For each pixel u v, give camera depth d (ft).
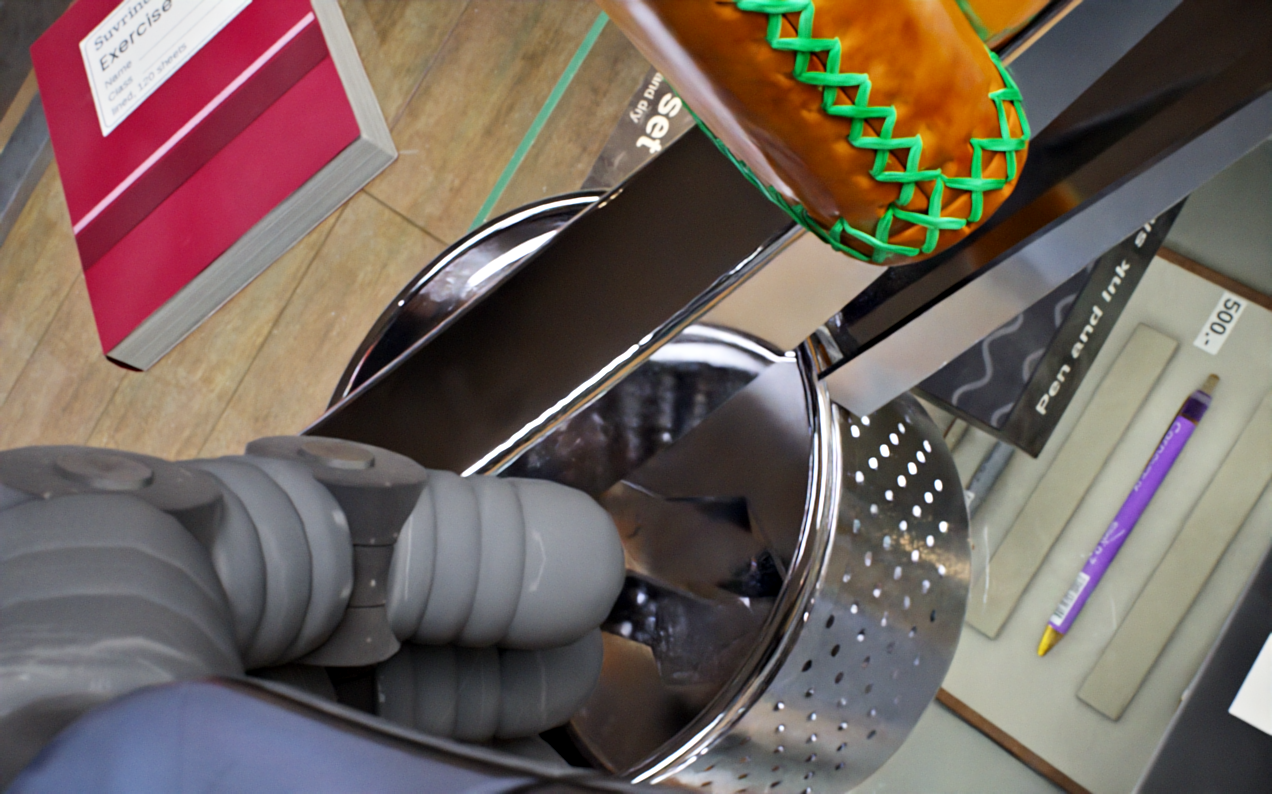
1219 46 0.815
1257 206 2.396
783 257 0.719
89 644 0.232
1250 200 2.404
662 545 1.063
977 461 2.498
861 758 0.938
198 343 5.949
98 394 6.179
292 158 1.331
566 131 5.279
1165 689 2.255
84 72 1.523
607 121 5.199
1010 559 2.413
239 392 5.763
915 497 0.909
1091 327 1.756
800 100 0.489
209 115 1.404
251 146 1.363
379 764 0.185
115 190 1.445
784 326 0.762
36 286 6.576
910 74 0.494
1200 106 0.811
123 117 1.469
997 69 0.536
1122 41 0.687
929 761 2.438
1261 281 2.364
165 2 1.483
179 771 0.183
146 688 0.204
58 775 0.186
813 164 0.514
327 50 1.345
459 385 0.788
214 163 1.383
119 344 1.391
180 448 5.848
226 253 1.350
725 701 0.788
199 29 1.444
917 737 2.458
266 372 5.717
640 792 0.181
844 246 0.553
